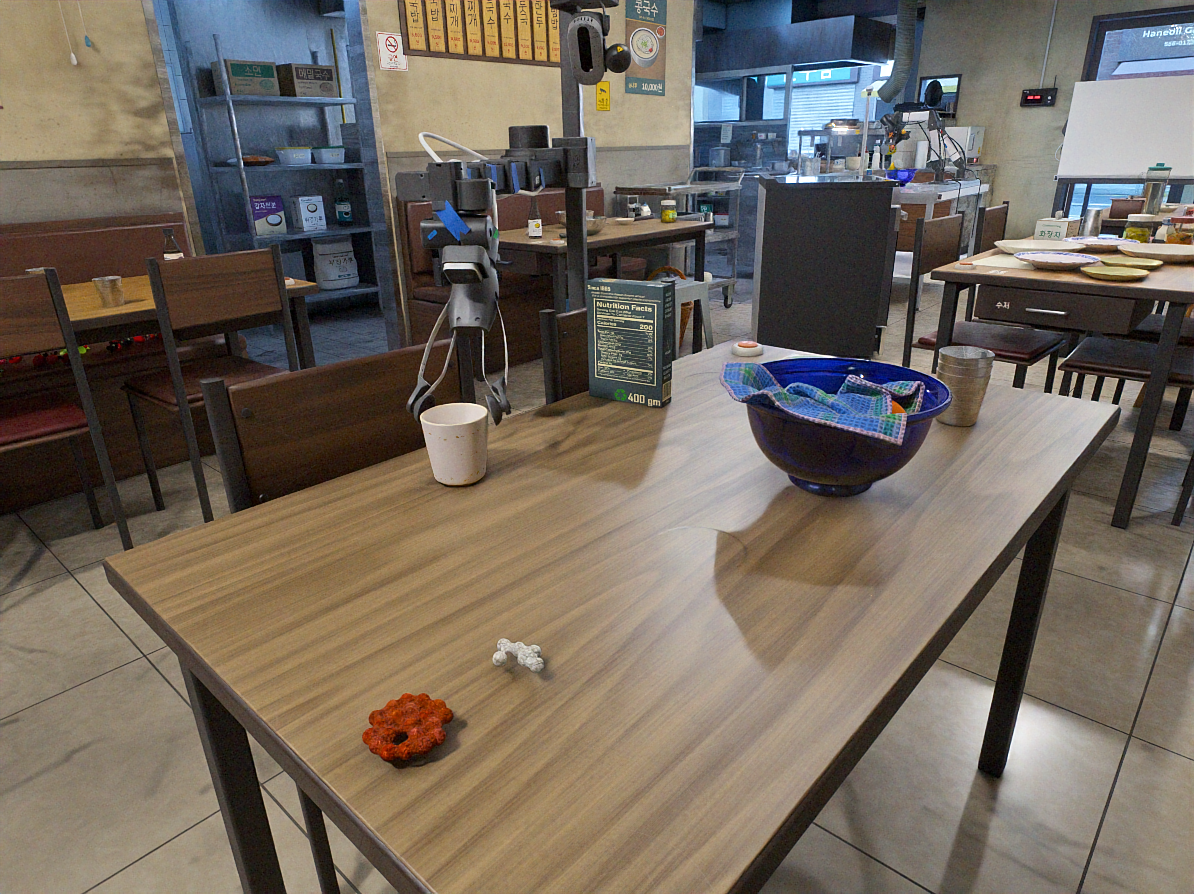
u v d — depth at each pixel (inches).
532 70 166.80
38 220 107.74
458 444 35.16
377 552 30.71
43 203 107.70
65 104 107.00
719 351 59.25
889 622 25.47
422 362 37.90
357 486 36.83
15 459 99.31
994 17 291.48
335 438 39.59
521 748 20.49
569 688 22.72
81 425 79.20
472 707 22.04
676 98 205.23
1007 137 300.21
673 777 19.44
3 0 99.57
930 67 311.19
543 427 44.02
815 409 32.29
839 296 155.55
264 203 190.96
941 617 25.67
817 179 159.67
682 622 25.73
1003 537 30.70
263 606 27.22
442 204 38.92
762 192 159.82
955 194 202.66
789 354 57.94
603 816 18.35
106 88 110.11
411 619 26.26
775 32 326.60
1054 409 44.93
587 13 51.77
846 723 21.10
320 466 39.40
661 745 20.48
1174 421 118.16
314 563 30.00
